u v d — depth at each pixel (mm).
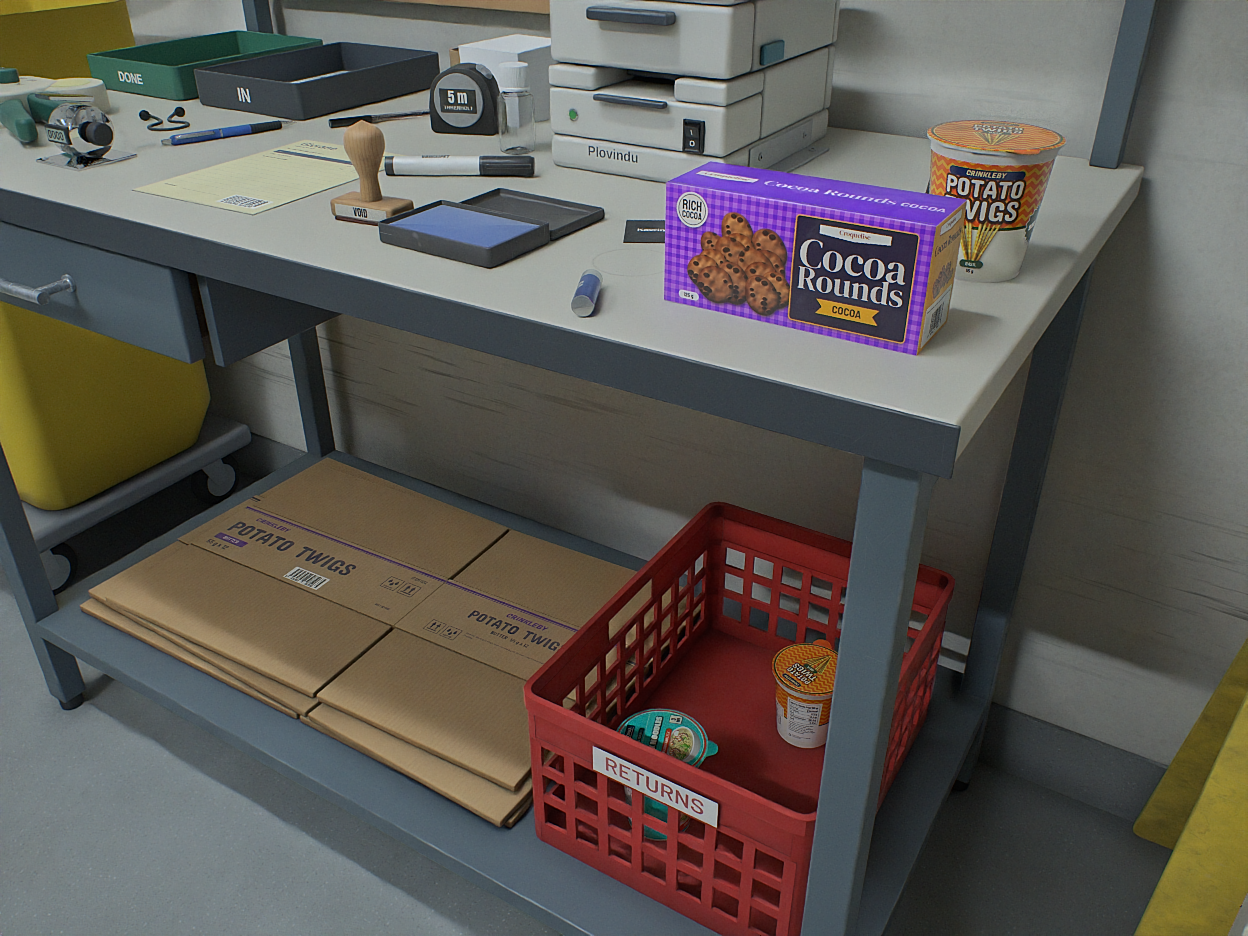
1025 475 1116
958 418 544
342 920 1198
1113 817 1322
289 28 1499
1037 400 1073
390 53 1338
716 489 1450
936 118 1080
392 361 1693
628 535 1580
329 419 1773
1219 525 1107
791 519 1404
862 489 616
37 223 915
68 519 1634
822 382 581
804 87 990
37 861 1269
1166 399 1080
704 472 1448
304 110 1144
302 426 1902
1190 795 1192
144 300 899
